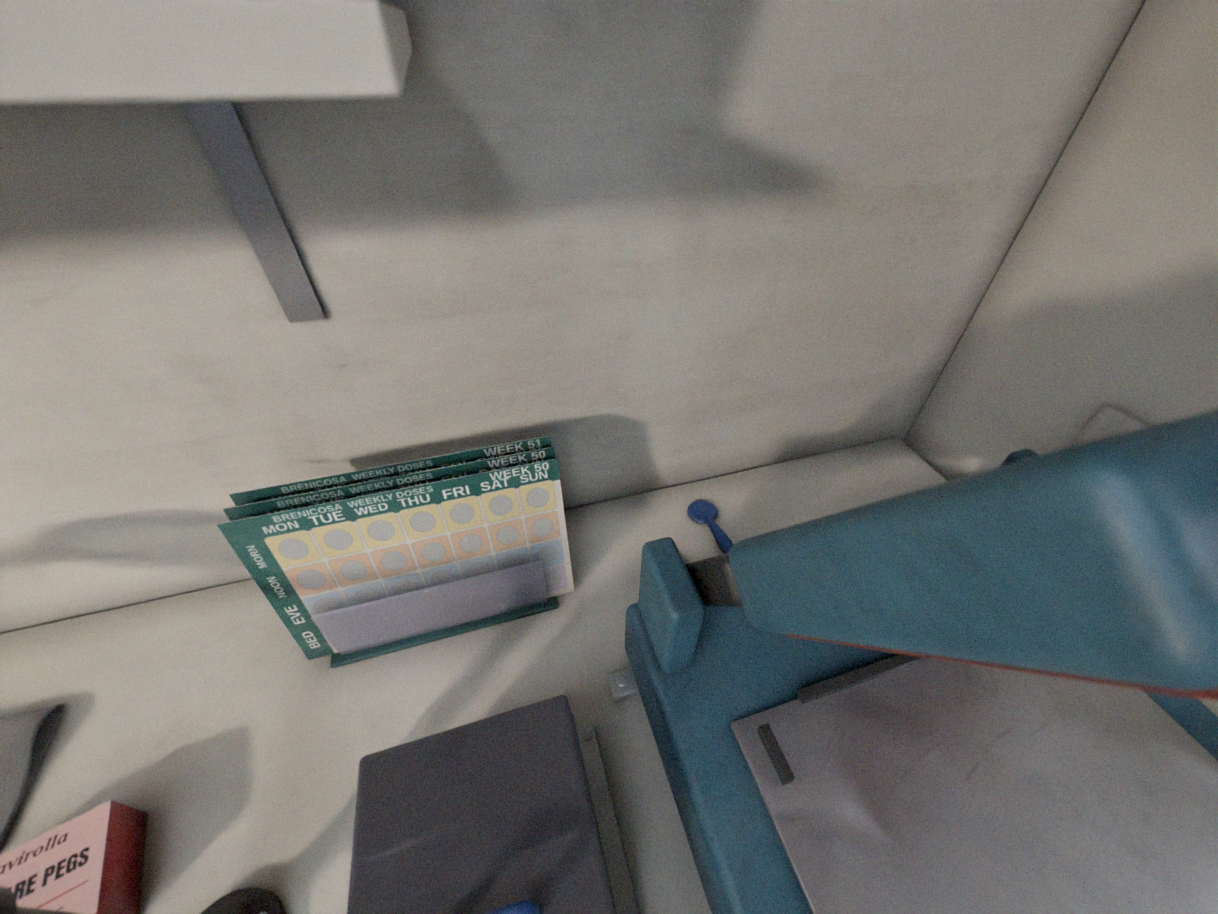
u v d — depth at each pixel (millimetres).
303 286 352
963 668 371
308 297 357
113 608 496
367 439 456
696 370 523
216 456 422
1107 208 453
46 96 101
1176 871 283
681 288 451
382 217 342
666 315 466
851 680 353
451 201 348
